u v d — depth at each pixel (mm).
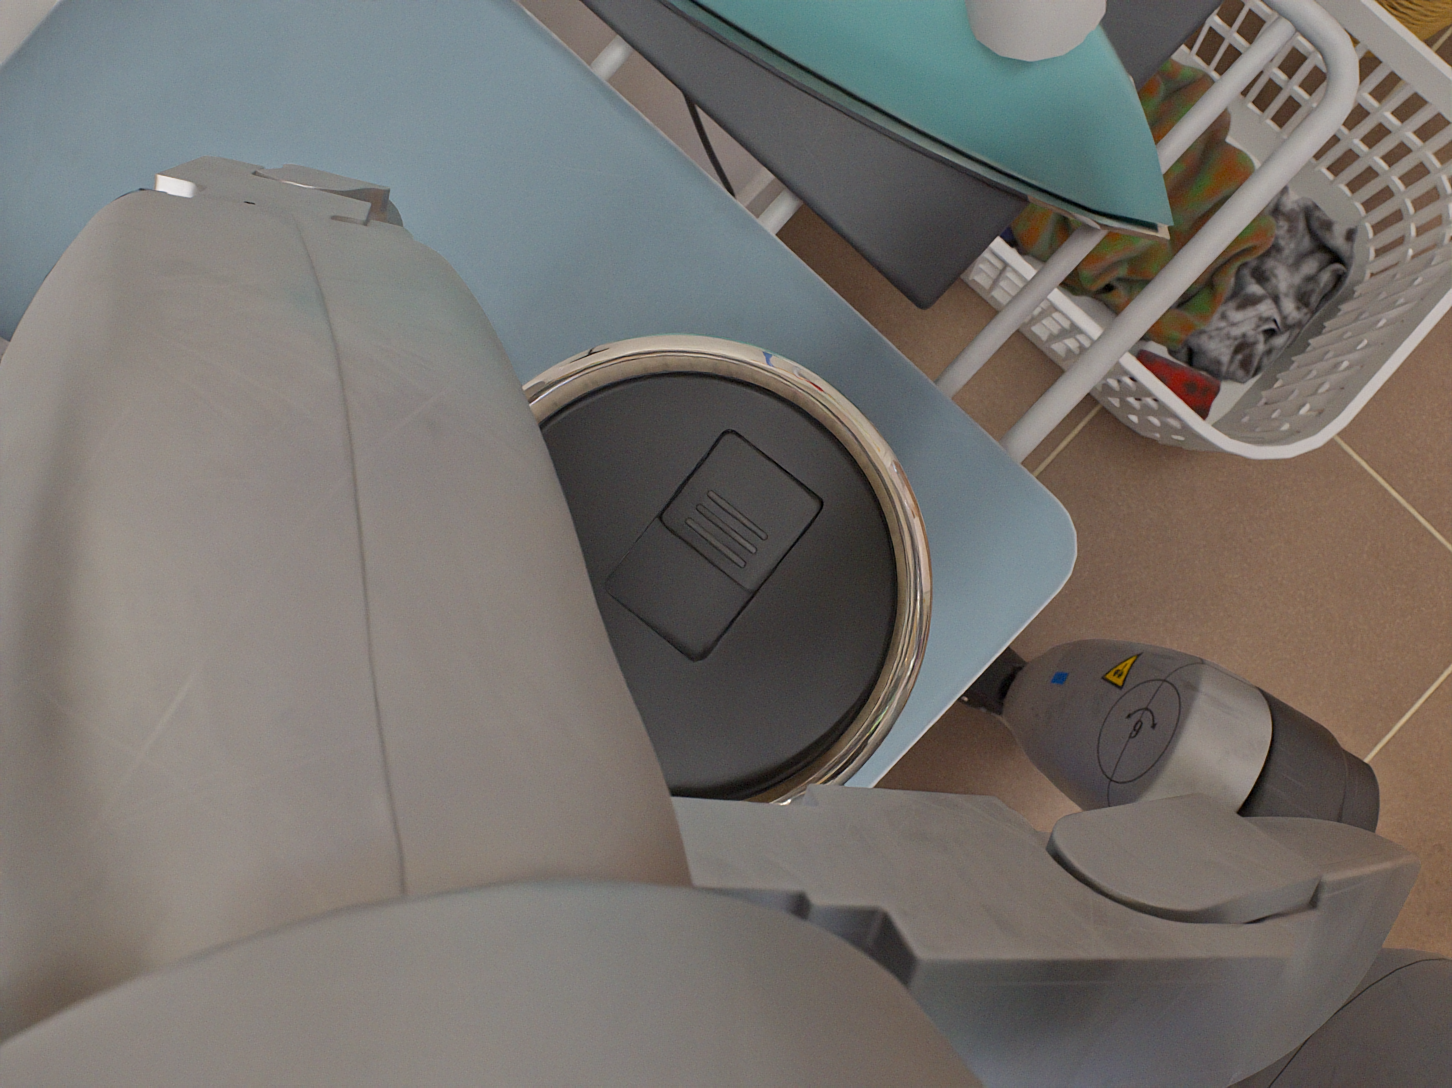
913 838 92
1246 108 1186
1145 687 576
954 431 366
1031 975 81
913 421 367
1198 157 1067
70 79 385
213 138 382
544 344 374
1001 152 356
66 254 86
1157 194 347
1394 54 996
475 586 66
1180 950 87
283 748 54
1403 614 1214
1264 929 93
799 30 352
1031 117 335
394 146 378
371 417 71
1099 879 94
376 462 68
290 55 381
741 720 207
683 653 209
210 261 80
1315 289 1146
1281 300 1157
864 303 1253
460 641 63
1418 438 1219
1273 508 1224
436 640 62
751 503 208
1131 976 85
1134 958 84
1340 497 1221
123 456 61
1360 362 1035
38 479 61
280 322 75
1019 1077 85
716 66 382
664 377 209
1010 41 307
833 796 95
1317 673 1216
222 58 382
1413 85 1005
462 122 377
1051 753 632
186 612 57
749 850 85
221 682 55
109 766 51
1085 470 1235
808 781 194
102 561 57
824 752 204
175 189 121
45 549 58
